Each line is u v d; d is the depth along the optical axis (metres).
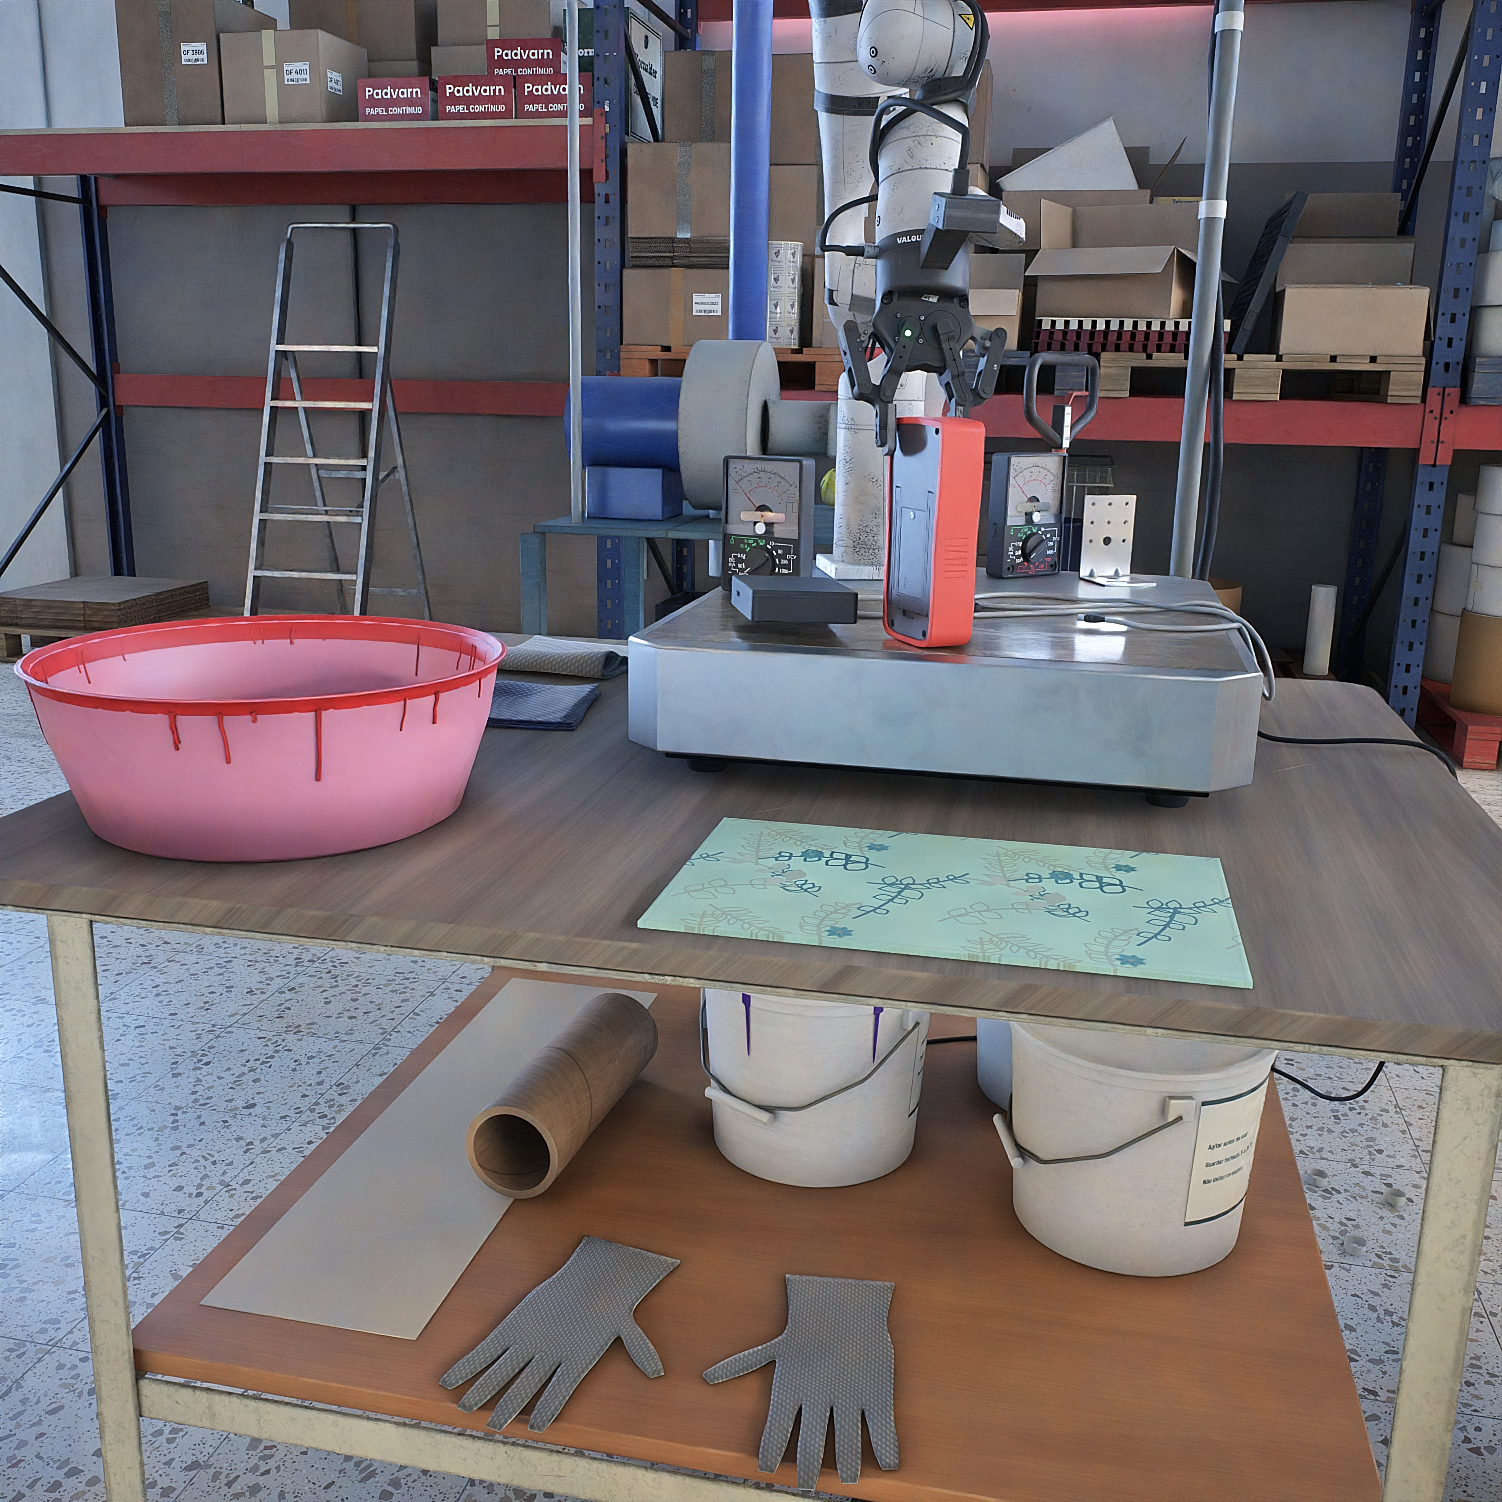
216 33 5.401
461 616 6.939
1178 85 5.756
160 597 6.301
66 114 6.787
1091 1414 1.095
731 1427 1.075
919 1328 1.190
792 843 1.062
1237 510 6.074
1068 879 0.996
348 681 1.262
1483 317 4.715
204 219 6.760
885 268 1.182
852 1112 1.371
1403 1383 0.913
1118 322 4.882
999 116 5.923
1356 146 5.670
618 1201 1.364
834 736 1.172
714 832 1.084
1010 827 1.122
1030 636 1.254
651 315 5.207
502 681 1.538
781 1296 1.228
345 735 0.978
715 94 5.398
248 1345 1.155
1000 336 1.196
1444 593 5.459
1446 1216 0.883
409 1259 1.268
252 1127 2.428
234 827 0.986
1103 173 5.327
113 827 1.014
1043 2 5.683
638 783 1.223
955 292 1.178
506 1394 1.099
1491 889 1.003
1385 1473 0.931
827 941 0.882
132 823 0.999
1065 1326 1.196
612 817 1.129
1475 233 4.621
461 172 6.330
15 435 7.190
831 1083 1.357
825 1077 1.355
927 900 0.951
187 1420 1.144
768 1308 1.212
